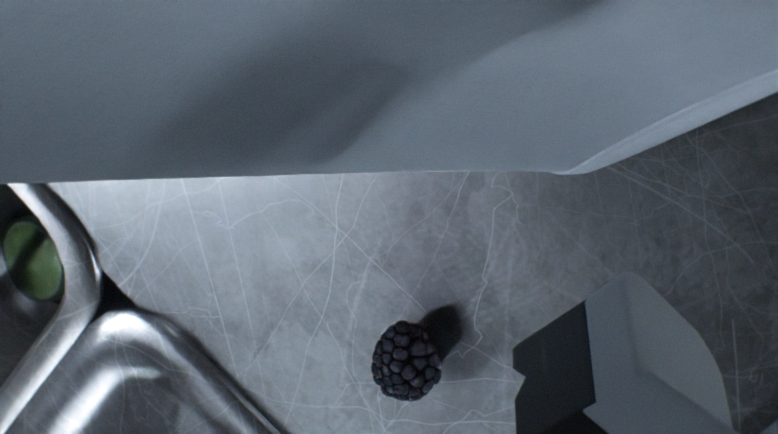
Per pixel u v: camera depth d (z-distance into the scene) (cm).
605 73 28.5
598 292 13.5
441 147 28.8
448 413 44.2
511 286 41.2
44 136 20.6
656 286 39.0
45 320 64.0
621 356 12.6
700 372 13.6
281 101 23.3
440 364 43.5
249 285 45.8
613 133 33.4
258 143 24.4
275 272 45.1
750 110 35.7
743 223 37.0
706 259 37.9
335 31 20.7
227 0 18.2
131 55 19.2
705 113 33.6
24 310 64.2
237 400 47.6
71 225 48.1
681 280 38.6
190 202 45.6
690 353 13.7
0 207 61.7
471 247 41.3
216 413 48.2
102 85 19.9
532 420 13.0
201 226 45.8
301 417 47.1
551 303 40.8
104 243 48.1
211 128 23.0
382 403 45.2
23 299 64.3
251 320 46.4
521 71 26.5
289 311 45.5
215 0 18.1
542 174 39.3
